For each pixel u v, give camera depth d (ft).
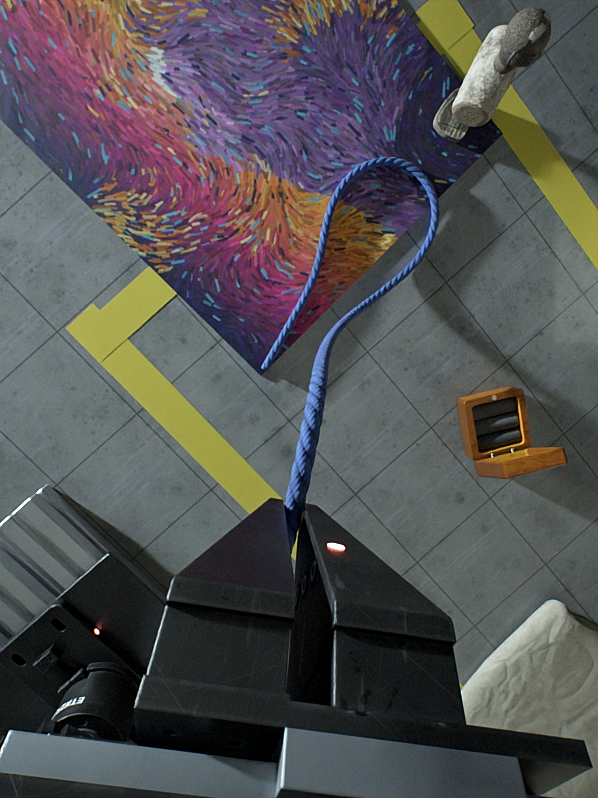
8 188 1.424
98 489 1.570
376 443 1.649
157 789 0.250
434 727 0.279
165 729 0.278
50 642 1.431
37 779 0.231
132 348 1.521
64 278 1.473
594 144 1.590
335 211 1.523
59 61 1.386
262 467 1.618
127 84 1.413
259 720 0.266
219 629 0.310
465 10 1.492
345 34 1.457
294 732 0.265
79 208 1.451
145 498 1.590
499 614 1.787
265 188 1.492
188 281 1.505
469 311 1.621
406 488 1.682
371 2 1.453
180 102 1.434
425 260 1.582
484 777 0.265
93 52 1.392
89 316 1.495
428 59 1.492
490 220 1.587
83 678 1.417
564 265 1.635
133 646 1.494
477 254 1.598
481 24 1.502
